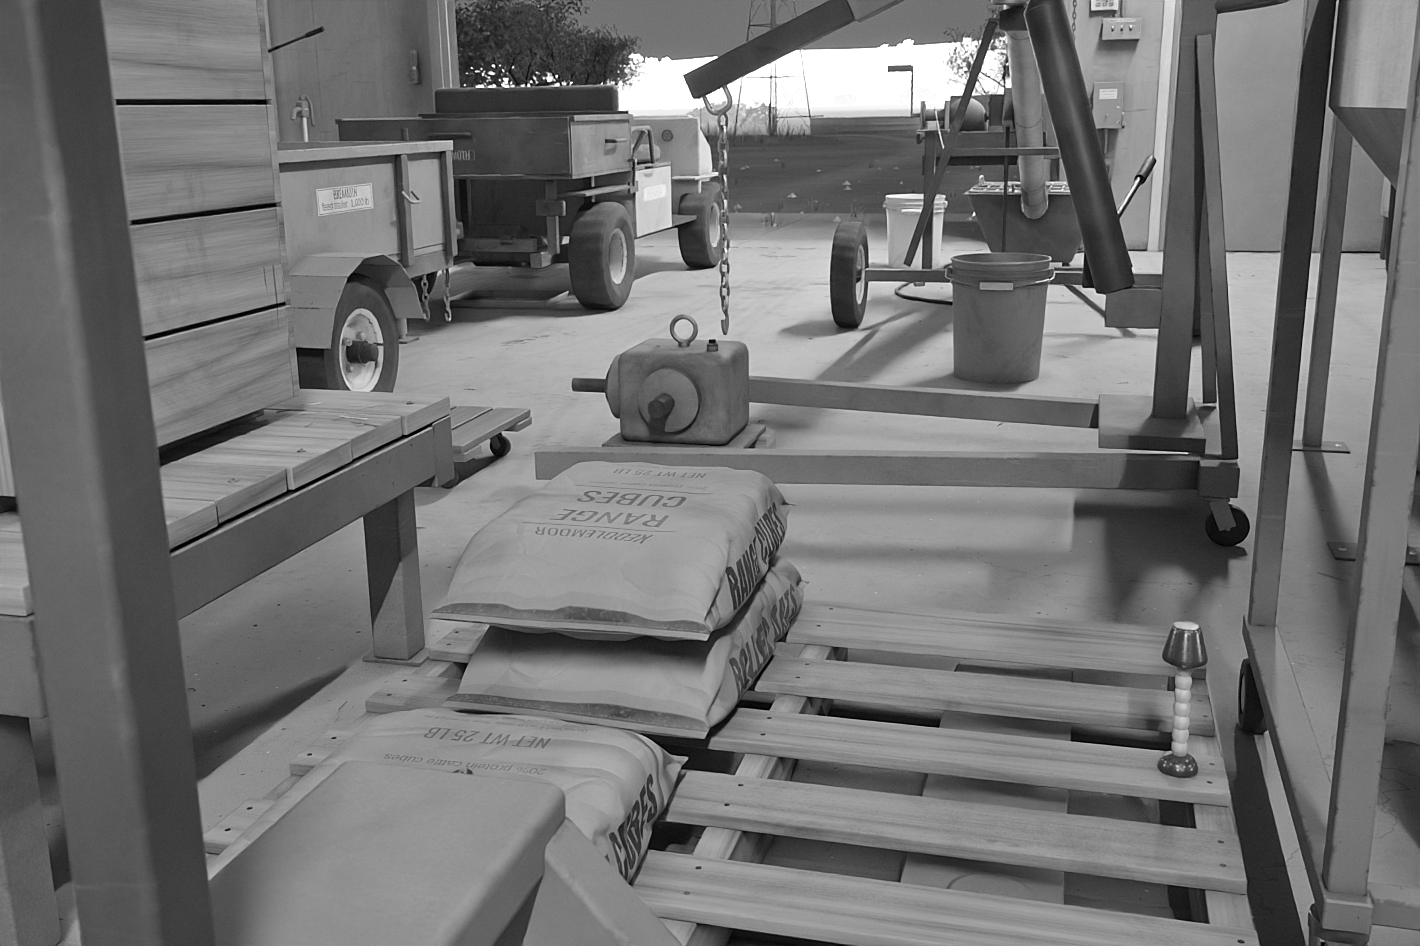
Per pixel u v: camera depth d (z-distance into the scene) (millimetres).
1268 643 1770
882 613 1981
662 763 1397
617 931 741
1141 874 1319
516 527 1636
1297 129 1670
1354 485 3048
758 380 3473
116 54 1536
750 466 2739
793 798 1457
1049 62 2733
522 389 4237
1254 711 1825
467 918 649
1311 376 3328
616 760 1304
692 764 1805
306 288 3500
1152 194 7690
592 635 1553
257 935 630
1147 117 7607
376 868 684
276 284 1859
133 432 479
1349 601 2350
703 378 3012
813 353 4771
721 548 1585
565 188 6225
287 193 3543
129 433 477
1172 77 7530
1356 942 1215
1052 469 2671
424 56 8634
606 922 740
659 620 1524
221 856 1152
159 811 504
